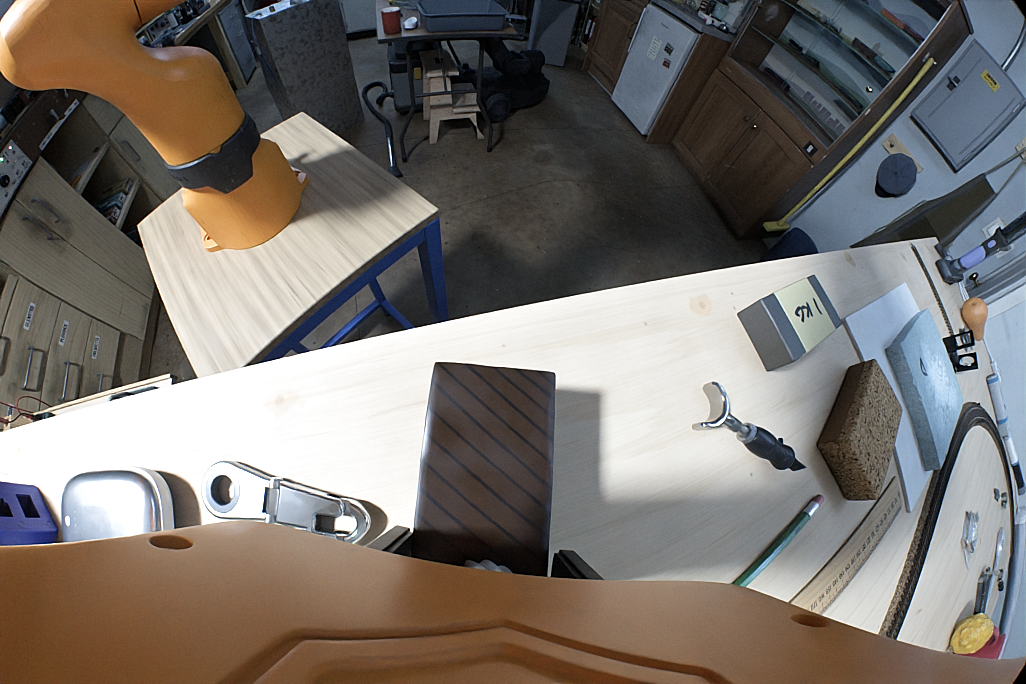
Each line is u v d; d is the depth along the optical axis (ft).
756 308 0.602
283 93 4.241
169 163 0.742
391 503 0.454
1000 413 0.713
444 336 0.566
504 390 0.403
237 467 0.415
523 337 0.582
